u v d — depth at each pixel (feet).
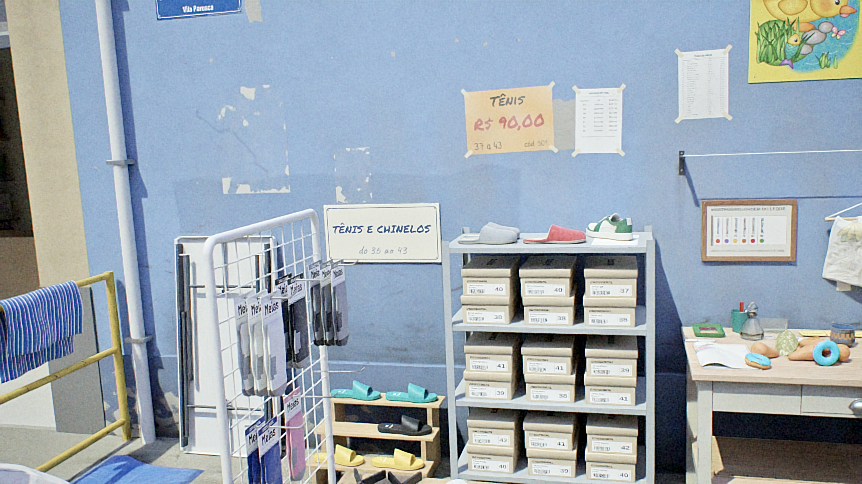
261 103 12.967
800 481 9.997
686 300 11.719
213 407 13.531
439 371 12.900
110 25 13.236
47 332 12.431
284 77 12.789
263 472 5.620
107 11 13.173
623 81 11.442
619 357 10.674
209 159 13.382
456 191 12.357
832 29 10.629
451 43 11.998
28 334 11.991
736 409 9.540
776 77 10.903
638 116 11.468
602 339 11.208
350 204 12.853
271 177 13.139
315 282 6.795
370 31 12.294
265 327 5.408
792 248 11.180
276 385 5.500
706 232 11.447
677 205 11.530
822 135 10.881
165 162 13.611
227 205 13.437
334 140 12.743
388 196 12.661
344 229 12.921
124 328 14.392
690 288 11.676
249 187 13.271
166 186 13.683
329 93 12.635
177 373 14.223
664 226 11.627
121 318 14.373
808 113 10.882
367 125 12.557
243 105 13.057
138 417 14.604
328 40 12.494
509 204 12.173
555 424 11.061
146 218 13.892
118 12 13.373
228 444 5.445
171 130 13.479
